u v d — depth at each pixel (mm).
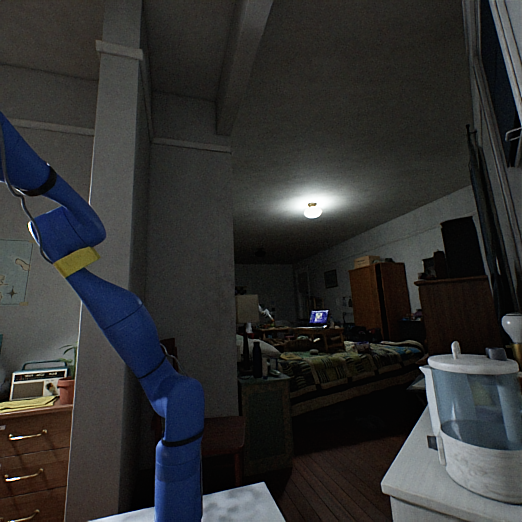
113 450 1105
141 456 1752
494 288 2552
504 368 509
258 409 2030
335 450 2216
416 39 1948
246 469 1924
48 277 1802
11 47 1870
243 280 10142
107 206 1283
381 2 1701
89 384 1126
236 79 1819
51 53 1924
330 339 3533
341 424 2714
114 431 1118
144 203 1848
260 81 2238
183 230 2116
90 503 1052
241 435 1469
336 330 3348
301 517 1511
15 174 391
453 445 537
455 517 475
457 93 2464
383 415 2891
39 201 1875
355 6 1717
